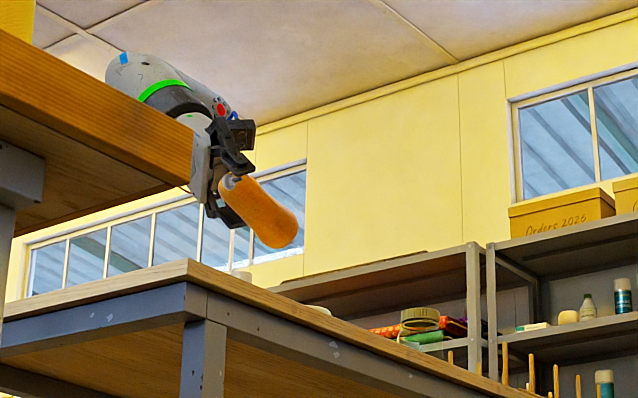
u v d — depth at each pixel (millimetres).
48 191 730
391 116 5295
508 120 4892
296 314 1229
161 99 1612
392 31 4899
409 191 5086
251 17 4822
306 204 5447
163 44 5050
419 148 5130
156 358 1417
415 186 5074
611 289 4309
